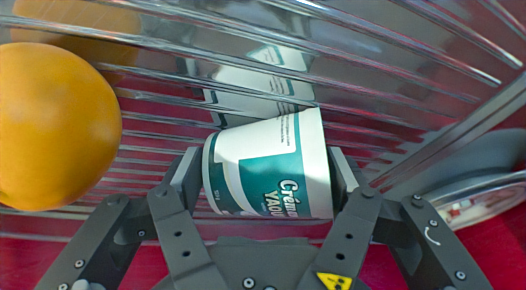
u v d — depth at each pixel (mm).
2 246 301
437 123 198
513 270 342
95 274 84
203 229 336
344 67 142
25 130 78
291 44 124
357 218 89
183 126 172
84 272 79
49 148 83
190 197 128
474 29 125
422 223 91
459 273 72
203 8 108
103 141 101
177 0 104
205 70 135
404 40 128
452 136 211
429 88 162
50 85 84
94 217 99
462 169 258
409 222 95
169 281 77
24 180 82
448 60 140
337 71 144
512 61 142
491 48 134
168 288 74
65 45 114
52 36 109
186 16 108
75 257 82
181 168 129
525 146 232
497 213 374
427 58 140
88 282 80
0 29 101
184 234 85
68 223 282
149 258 362
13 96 77
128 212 107
